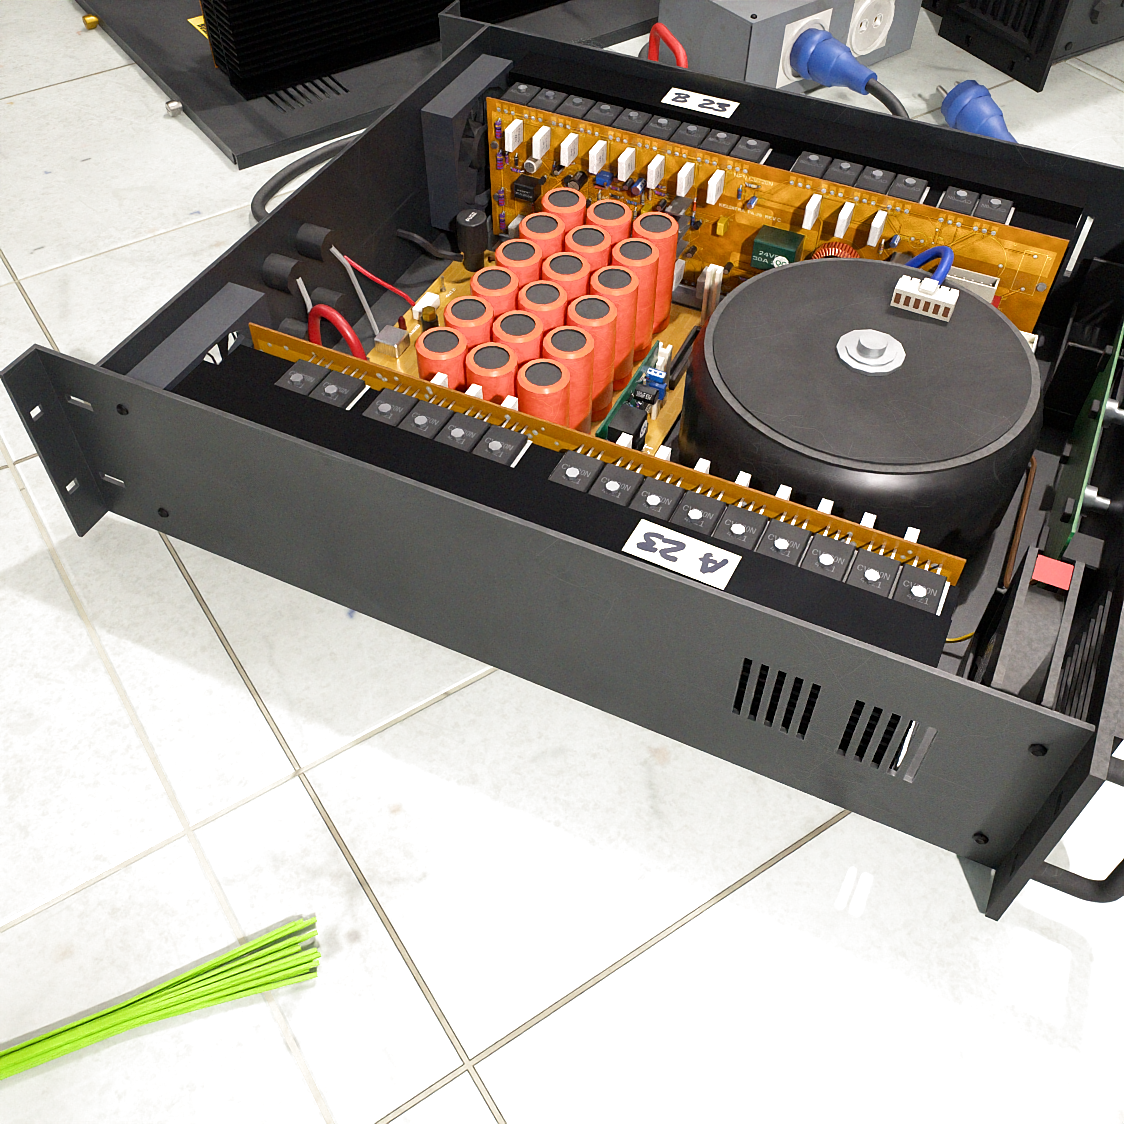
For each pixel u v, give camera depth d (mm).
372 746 612
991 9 1096
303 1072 505
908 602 522
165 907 553
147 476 660
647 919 550
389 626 664
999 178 747
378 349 793
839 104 788
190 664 646
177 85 1052
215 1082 501
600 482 571
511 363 663
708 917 551
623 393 673
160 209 945
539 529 529
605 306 701
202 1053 509
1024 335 733
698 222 806
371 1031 515
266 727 619
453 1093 498
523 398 659
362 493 572
